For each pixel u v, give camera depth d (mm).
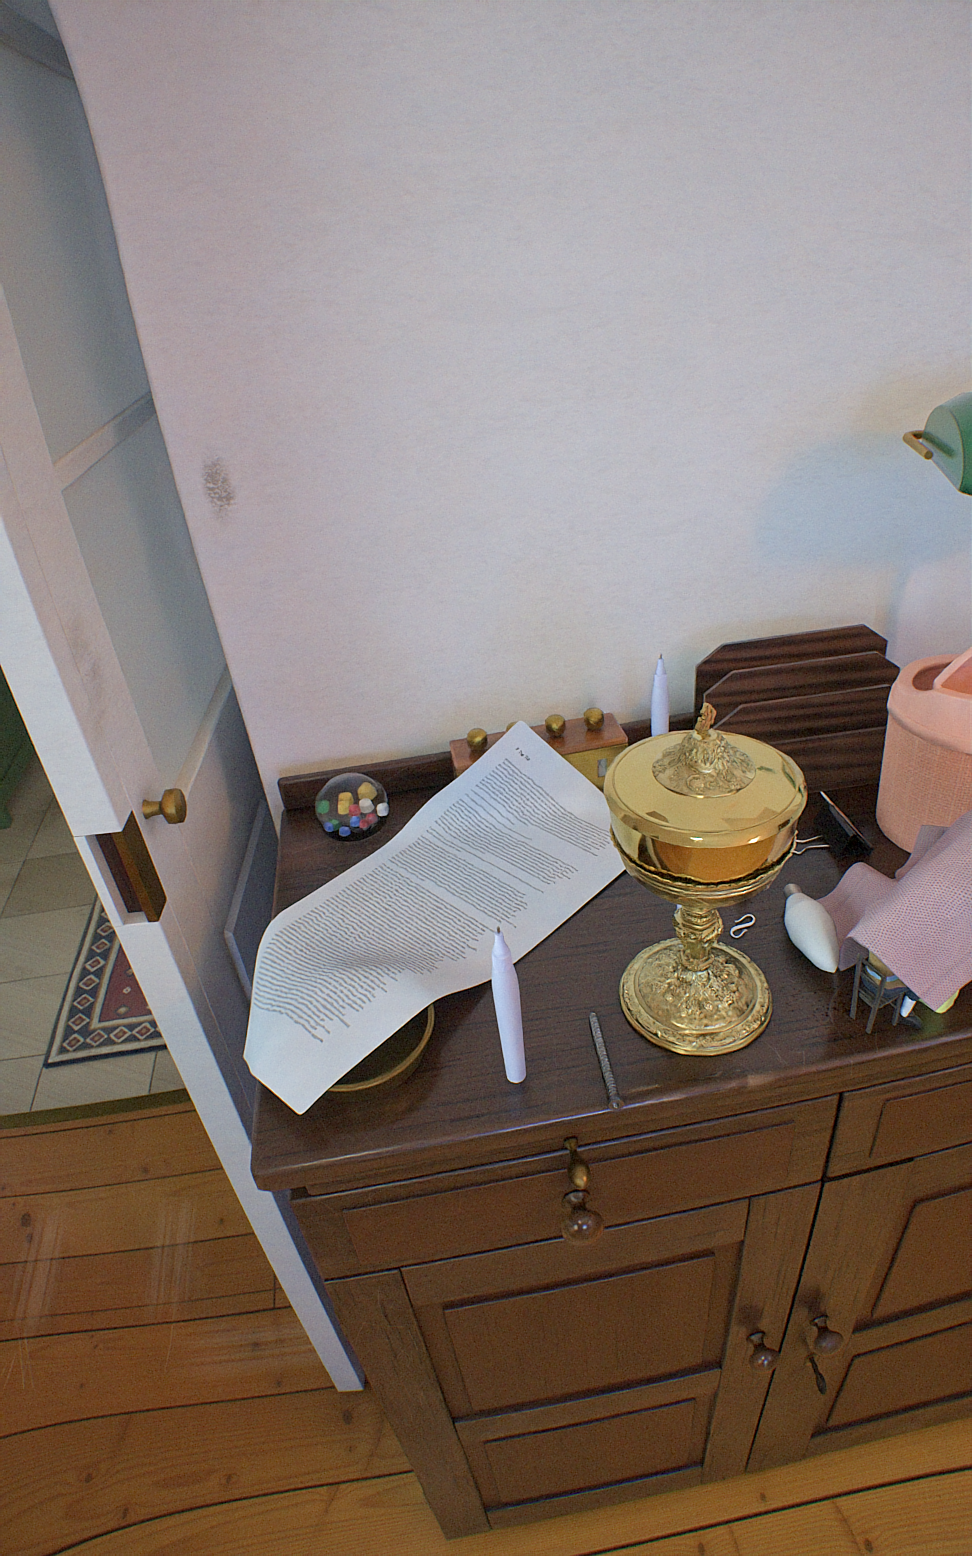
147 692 853
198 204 650
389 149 650
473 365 746
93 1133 1750
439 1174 623
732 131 672
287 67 609
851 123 678
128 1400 1311
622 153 673
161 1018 836
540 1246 691
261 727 896
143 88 603
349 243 682
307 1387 1321
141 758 774
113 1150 1714
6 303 591
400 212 676
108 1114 1785
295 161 644
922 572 914
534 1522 1141
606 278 723
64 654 651
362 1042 621
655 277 728
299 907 783
